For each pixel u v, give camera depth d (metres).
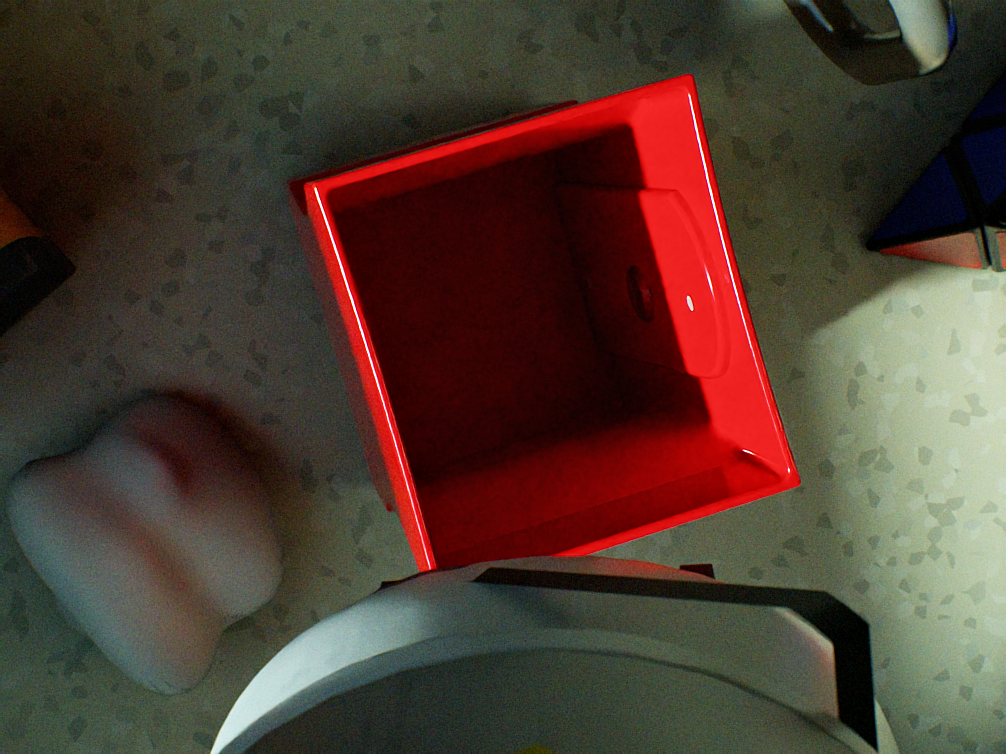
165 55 0.429
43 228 0.428
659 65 0.449
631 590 0.188
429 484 0.402
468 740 0.147
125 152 0.429
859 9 0.456
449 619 0.199
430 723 0.151
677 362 0.389
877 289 0.464
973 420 0.472
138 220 0.432
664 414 0.404
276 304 0.439
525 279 0.445
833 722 0.165
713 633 0.197
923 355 0.468
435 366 0.444
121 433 0.417
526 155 0.381
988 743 0.482
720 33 0.450
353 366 0.387
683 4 0.448
